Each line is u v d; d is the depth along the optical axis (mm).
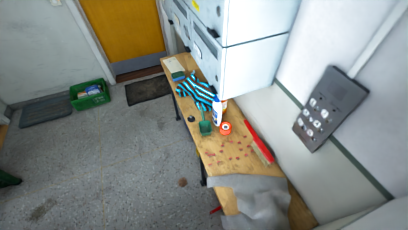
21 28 1792
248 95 1049
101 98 2302
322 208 752
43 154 1930
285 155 885
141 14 2240
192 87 1308
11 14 1695
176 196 1650
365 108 474
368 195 542
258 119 1026
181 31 1001
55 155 1921
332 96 527
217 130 1112
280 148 907
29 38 1871
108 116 2233
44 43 1949
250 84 745
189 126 1133
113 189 1697
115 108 2312
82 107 2279
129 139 2027
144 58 2662
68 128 2132
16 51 1908
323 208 746
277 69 741
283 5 537
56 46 2009
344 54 482
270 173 943
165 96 2428
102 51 2343
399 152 433
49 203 1630
